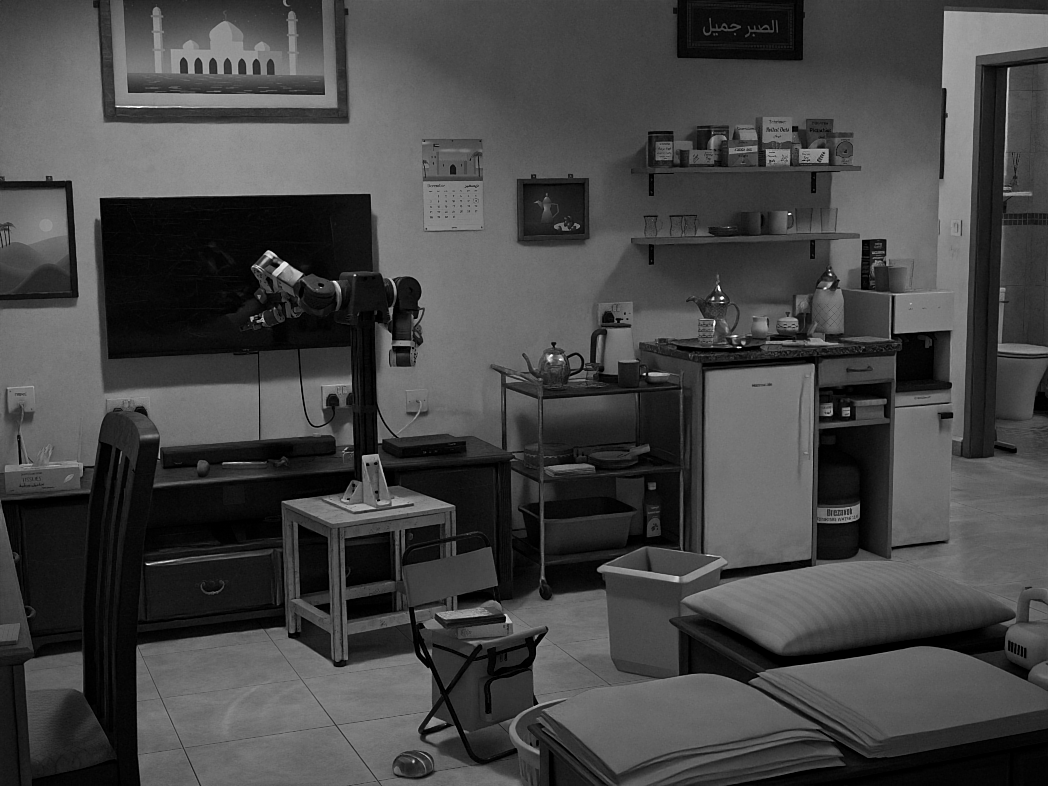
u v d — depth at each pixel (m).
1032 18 7.386
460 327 5.697
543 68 5.682
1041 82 9.681
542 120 5.708
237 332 5.319
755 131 5.960
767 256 6.157
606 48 5.767
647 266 5.958
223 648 4.917
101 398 5.234
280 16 5.275
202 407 5.370
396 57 5.463
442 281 5.645
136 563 2.863
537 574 5.794
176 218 5.186
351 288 4.741
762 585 3.504
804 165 5.944
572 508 5.810
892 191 6.342
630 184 5.882
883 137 6.289
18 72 4.990
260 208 5.290
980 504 6.931
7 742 2.547
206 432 5.388
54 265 5.104
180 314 5.235
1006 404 9.279
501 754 3.945
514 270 5.748
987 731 2.820
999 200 7.899
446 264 5.642
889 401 5.877
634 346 5.985
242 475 5.021
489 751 3.999
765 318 6.028
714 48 5.925
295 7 5.290
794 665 3.267
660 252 5.971
